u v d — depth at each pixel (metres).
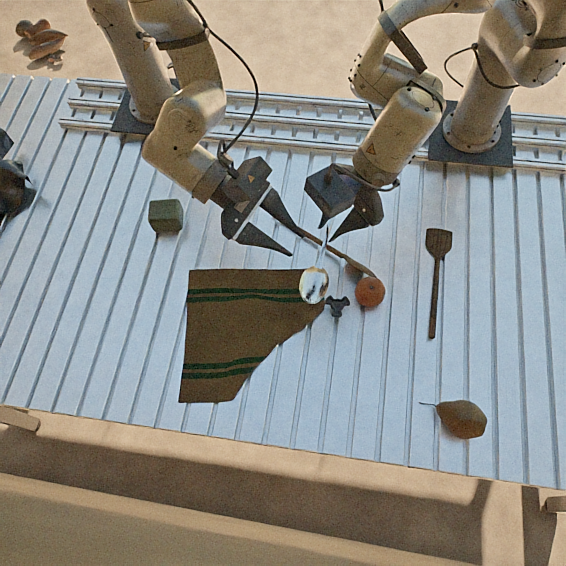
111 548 0.424
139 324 0.995
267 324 0.949
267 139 1.152
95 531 0.522
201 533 0.743
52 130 1.218
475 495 1.555
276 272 1.029
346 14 2.491
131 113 1.195
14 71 2.422
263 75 2.341
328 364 0.957
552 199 1.076
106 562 0.353
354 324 0.976
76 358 0.971
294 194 1.109
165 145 0.773
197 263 1.061
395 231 1.073
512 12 0.844
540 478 0.847
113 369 0.959
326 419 0.903
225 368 0.944
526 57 0.814
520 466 0.856
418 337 0.960
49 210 1.119
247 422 0.906
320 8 2.517
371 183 0.777
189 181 0.805
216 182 0.805
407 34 2.414
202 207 1.105
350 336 0.966
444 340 0.955
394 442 0.881
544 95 2.218
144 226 1.091
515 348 0.942
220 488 1.595
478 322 0.967
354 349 0.955
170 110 0.733
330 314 0.987
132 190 1.133
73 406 0.932
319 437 0.902
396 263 1.028
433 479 1.579
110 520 0.676
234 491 1.589
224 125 1.201
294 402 0.918
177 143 0.765
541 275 1.003
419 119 0.672
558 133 1.156
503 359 0.935
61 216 1.111
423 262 1.026
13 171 1.078
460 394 0.911
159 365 0.958
